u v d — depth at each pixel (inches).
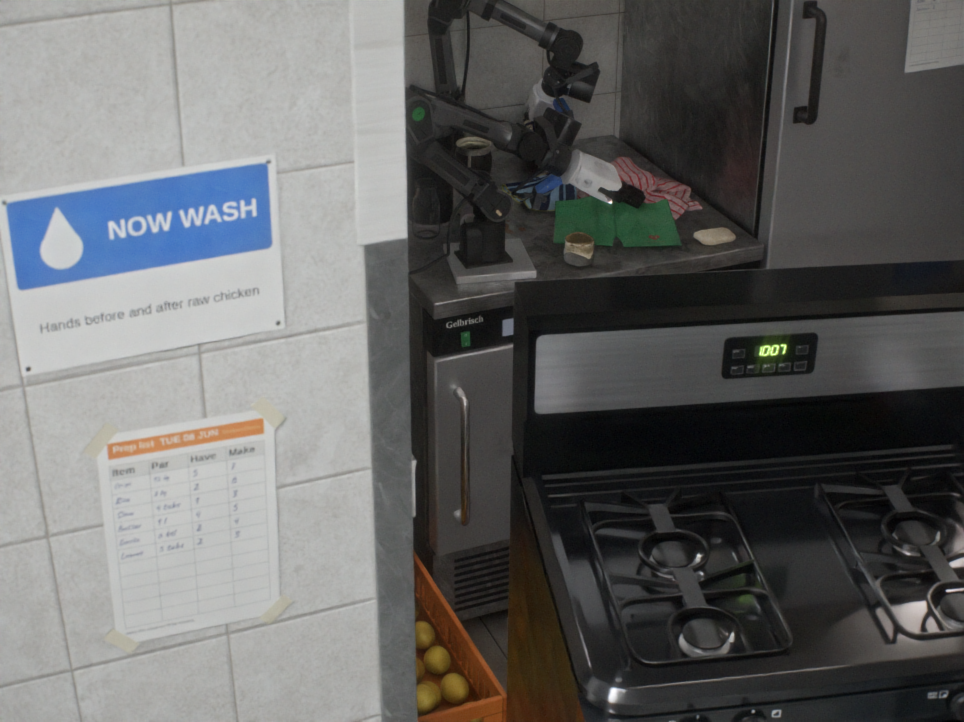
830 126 123.36
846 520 92.19
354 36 63.37
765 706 78.33
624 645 81.77
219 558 72.68
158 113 61.70
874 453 97.65
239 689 77.01
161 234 63.95
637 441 94.90
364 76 64.38
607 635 82.50
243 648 75.91
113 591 71.11
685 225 129.19
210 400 68.78
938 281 94.48
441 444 122.18
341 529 74.99
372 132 65.73
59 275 62.91
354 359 70.86
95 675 73.05
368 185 66.81
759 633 82.71
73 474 67.63
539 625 90.86
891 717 80.14
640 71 141.57
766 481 95.15
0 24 57.41
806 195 125.60
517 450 96.51
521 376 92.88
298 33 62.57
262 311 67.56
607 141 146.36
